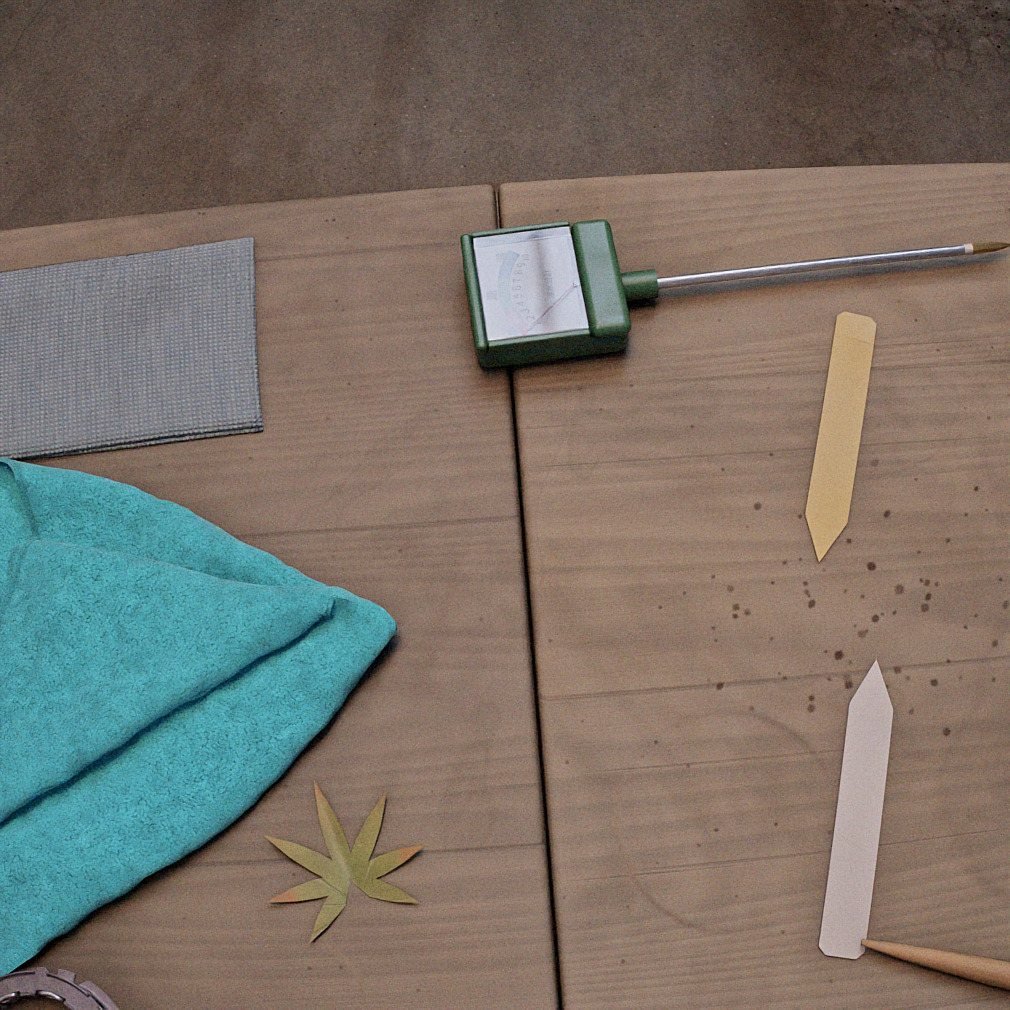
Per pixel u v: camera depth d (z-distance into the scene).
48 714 0.510
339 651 0.522
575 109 1.607
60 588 0.525
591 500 0.559
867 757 0.517
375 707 0.528
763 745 0.521
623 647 0.536
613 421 0.572
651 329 0.588
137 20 1.677
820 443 0.566
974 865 0.501
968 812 0.509
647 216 0.610
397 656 0.536
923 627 0.537
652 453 0.567
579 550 0.551
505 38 1.650
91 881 0.488
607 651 0.536
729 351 0.584
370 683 0.532
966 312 0.591
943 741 0.520
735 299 0.594
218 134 1.602
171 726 0.511
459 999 0.486
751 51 1.640
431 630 0.540
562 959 0.493
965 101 1.612
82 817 0.499
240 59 1.646
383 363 0.584
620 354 0.584
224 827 0.506
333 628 0.527
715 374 0.580
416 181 1.570
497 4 1.672
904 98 1.613
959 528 0.553
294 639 0.528
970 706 0.525
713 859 0.505
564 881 0.503
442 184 1.568
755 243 0.604
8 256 0.609
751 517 0.556
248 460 0.568
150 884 0.503
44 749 0.501
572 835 0.509
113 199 1.570
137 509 0.547
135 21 1.676
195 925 0.497
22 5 1.695
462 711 0.527
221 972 0.490
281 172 1.579
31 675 0.519
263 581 0.537
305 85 1.628
